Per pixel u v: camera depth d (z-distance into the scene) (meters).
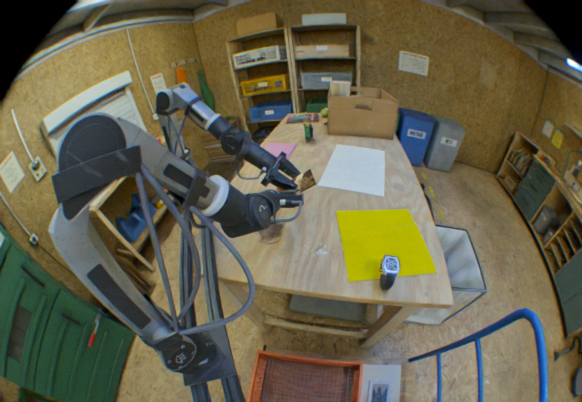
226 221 0.265
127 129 0.100
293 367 0.952
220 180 0.231
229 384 0.325
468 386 0.831
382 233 0.538
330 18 1.159
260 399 0.851
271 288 0.492
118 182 1.089
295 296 1.108
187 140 2.246
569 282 0.712
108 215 1.337
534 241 1.403
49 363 0.376
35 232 0.549
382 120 0.877
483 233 1.568
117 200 1.417
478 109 1.636
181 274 0.487
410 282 0.450
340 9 1.145
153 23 0.766
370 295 0.443
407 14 0.957
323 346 1.172
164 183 0.162
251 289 0.208
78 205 0.080
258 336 1.242
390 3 0.893
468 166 2.404
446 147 1.959
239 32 1.304
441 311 1.009
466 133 2.027
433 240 0.519
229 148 0.468
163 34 1.014
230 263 0.533
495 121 1.622
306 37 1.566
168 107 0.366
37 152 0.395
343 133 0.992
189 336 0.272
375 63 1.703
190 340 0.255
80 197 0.079
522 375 0.697
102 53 0.506
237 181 0.787
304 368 0.946
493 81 1.157
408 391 0.802
